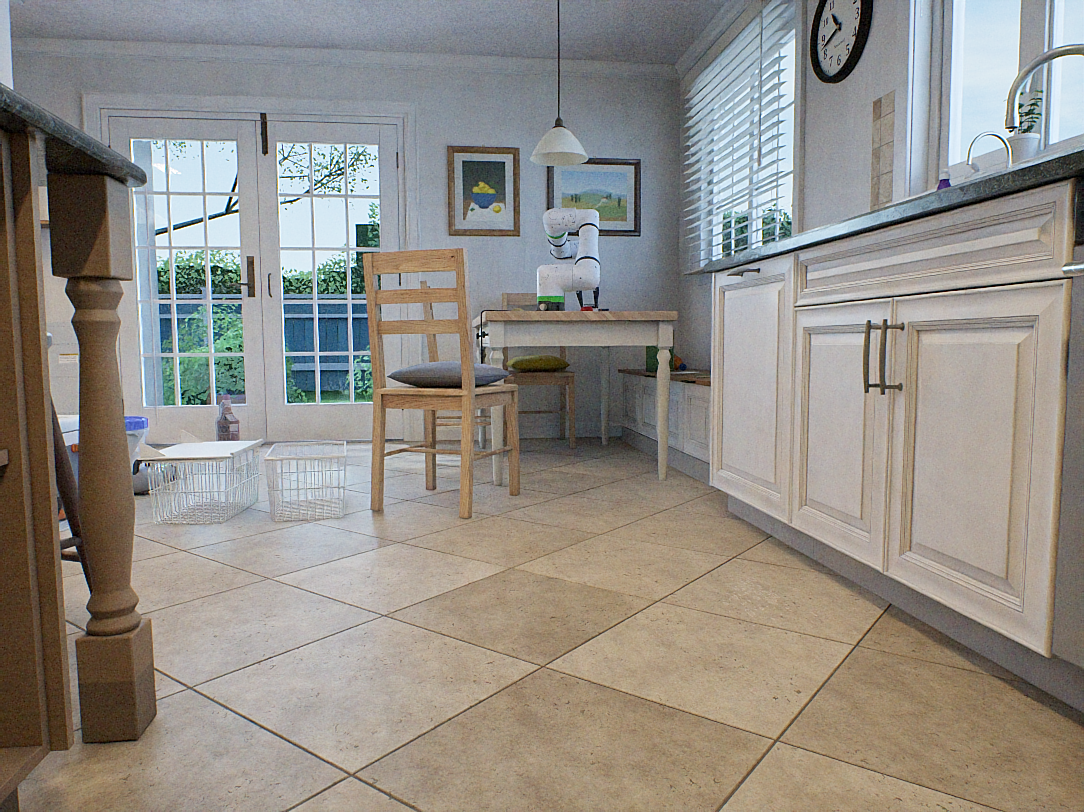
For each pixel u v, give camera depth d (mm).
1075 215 1135
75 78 4413
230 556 2197
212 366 4671
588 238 3782
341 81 4619
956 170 2413
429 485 3201
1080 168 1092
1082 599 1137
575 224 3885
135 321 4580
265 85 4561
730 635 1580
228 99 4520
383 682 1368
